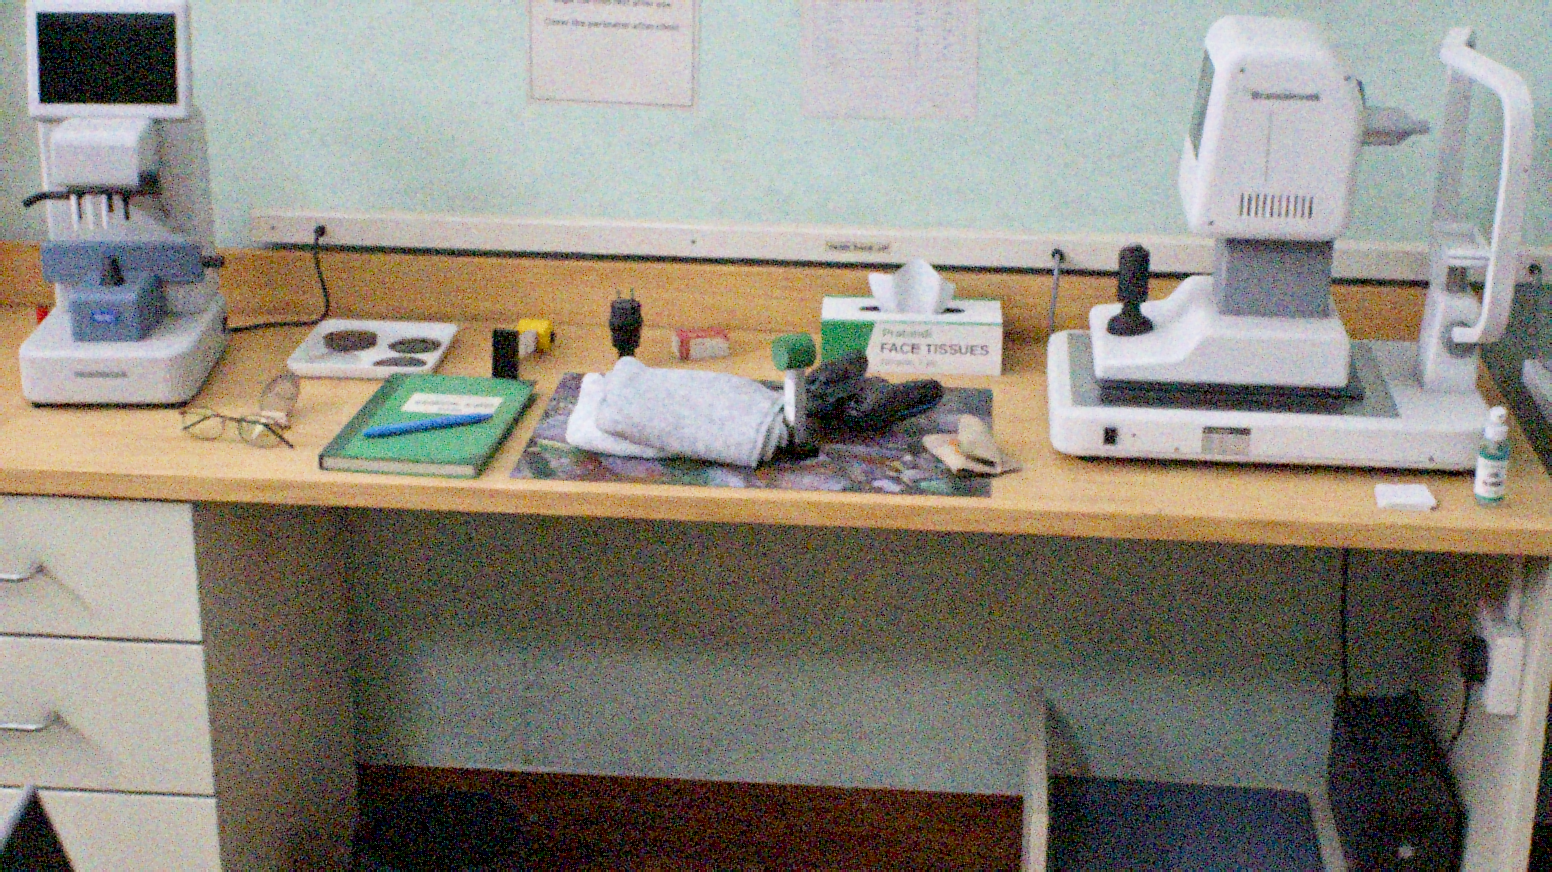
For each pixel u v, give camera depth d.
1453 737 2.632
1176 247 2.868
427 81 2.910
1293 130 2.447
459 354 2.851
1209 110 2.462
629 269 2.931
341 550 3.102
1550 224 2.855
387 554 3.135
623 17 2.862
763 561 3.093
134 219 2.718
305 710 2.962
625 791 3.210
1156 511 2.408
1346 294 2.866
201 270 2.726
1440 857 2.762
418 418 2.590
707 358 2.845
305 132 2.945
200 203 2.739
